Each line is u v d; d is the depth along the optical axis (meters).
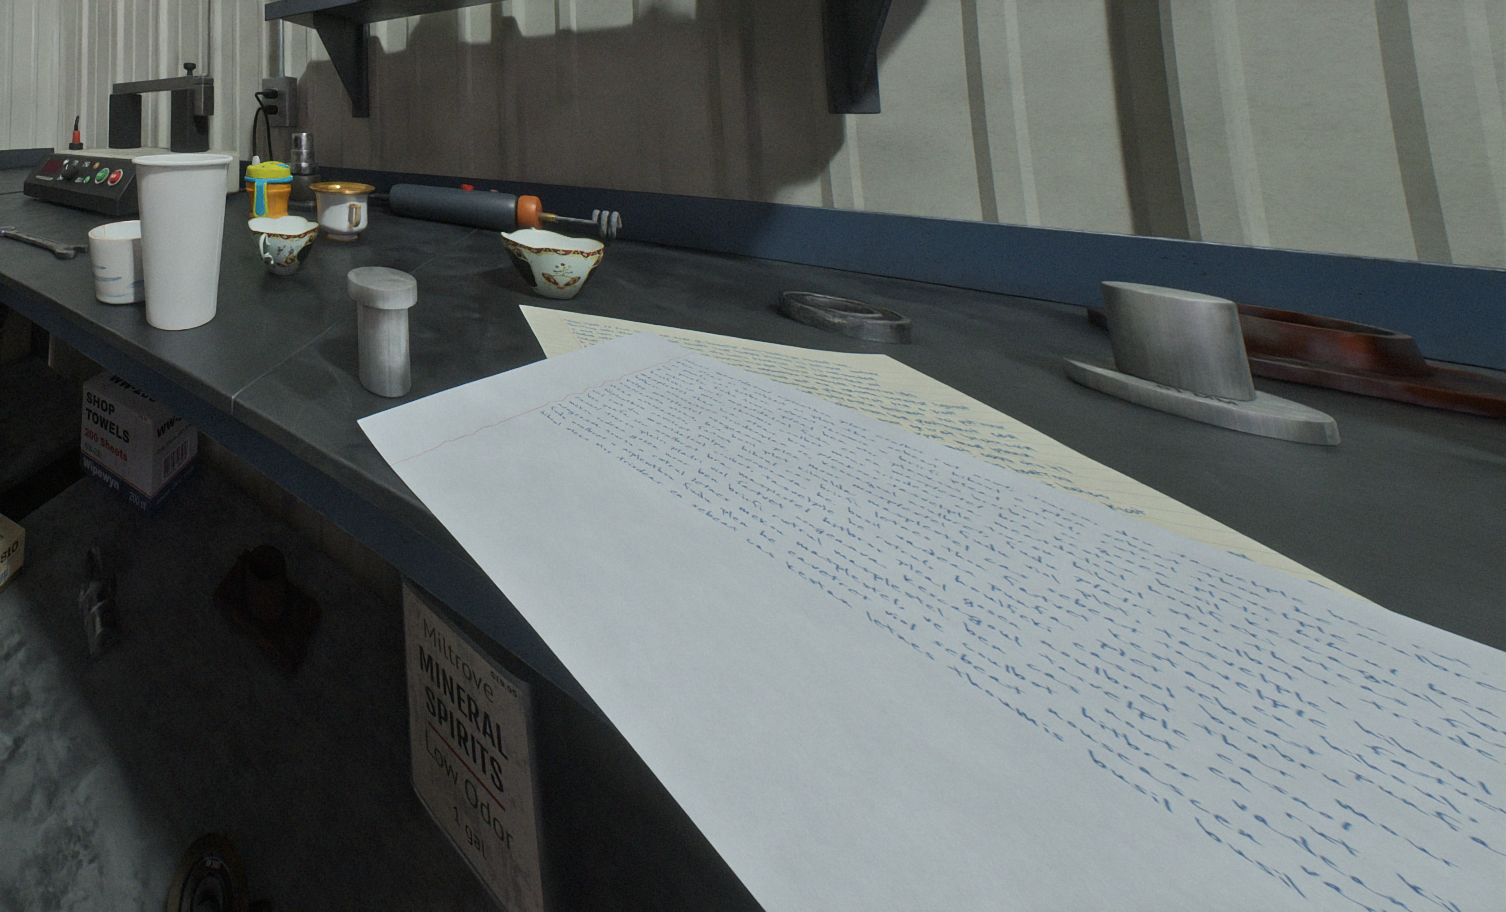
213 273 0.378
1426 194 0.423
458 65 0.856
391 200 0.789
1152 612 0.181
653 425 0.257
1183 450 0.273
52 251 0.586
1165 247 0.449
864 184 0.571
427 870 0.580
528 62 0.787
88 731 0.688
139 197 0.377
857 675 0.154
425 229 0.699
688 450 0.239
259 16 1.188
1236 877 0.126
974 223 0.500
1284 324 0.367
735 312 0.417
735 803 0.129
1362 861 0.131
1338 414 0.318
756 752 0.136
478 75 0.836
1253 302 0.430
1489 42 0.417
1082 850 0.126
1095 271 0.466
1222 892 0.123
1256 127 0.457
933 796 0.131
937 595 0.180
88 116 1.752
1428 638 0.184
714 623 0.164
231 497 1.055
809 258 0.560
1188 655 0.170
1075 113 0.500
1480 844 0.137
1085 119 0.498
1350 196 0.438
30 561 0.924
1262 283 0.429
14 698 0.726
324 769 0.651
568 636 0.159
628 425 0.257
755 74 0.624
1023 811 0.131
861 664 0.157
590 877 0.583
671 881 0.586
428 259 0.547
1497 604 0.203
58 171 0.941
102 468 1.099
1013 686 0.156
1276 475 0.260
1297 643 0.177
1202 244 0.441
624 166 0.702
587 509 0.203
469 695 0.580
